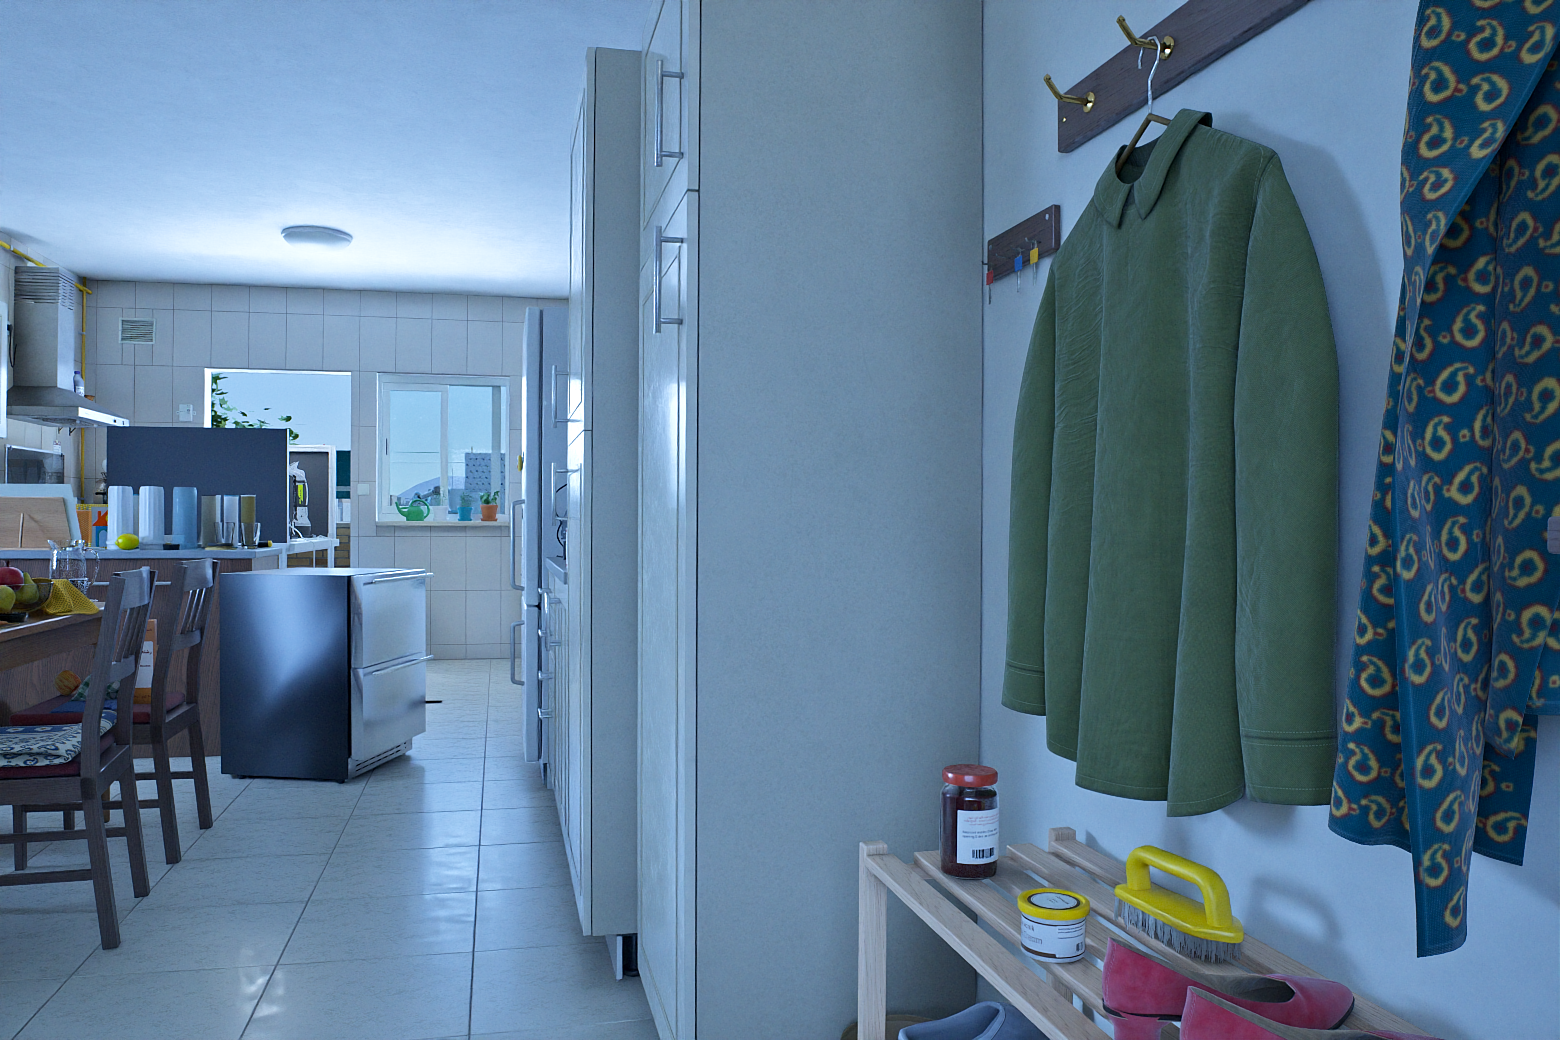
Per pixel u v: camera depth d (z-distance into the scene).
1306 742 0.988
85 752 2.583
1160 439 1.222
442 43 3.812
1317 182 1.064
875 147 1.770
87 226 6.167
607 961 2.602
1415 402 0.768
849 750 1.769
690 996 1.713
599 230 2.458
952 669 1.809
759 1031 1.738
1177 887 1.286
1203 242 1.138
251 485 5.915
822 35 1.747
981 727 1.823
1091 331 1.382
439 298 8.138
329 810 3.918
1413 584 0.733
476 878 3.197
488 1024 2.262
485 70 4.051
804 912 1.754
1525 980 0.832
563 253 6.905
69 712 3.221
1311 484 0.987
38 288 6.515
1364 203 1.004
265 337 7.853
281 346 7.879
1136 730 1.248
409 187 5.504
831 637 1.760
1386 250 0.979
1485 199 0.761
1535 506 0.704
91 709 2.587
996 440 1.772
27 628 2.937
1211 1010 0.766
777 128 1.731
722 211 1.711
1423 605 0.737
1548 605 0.694
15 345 6.424
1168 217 1.209
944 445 1.802
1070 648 1.410
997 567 1.767
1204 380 1.121
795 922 1.750
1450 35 0.732
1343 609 1.032
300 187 5.486
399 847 3.489
